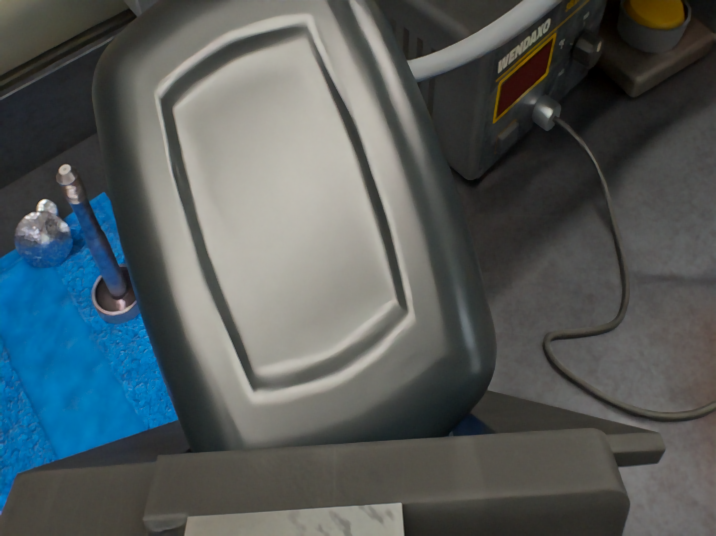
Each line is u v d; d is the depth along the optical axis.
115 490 0.076
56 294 0.370
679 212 0.399
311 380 0.077
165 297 0.079
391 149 0.080
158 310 0.079
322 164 0.081
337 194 0.080
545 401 0.336
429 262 0.078
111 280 0.349
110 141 0.082
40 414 0.332
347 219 0.080
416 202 0.079
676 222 0.395
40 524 0.073
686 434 0.325
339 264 0.079
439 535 0.071
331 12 0.082
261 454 0.073
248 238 0.080
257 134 0.081
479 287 0.081
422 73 0.256
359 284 0.079
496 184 0.414
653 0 0.446
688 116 0.443
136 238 0.080
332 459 0.072
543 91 0.412
